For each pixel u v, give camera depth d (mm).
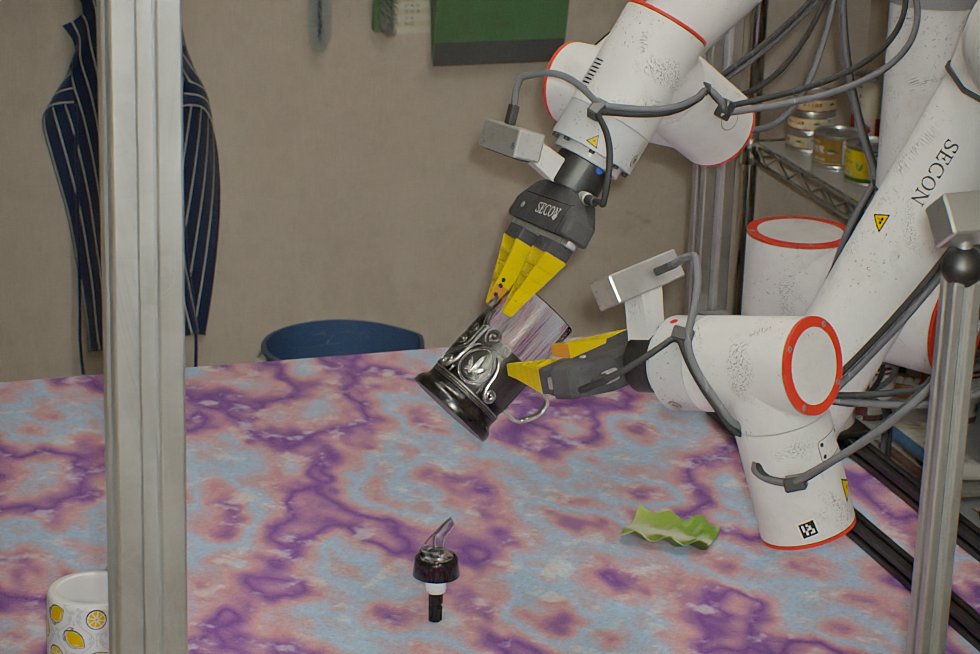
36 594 2295
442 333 4329
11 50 3933
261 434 2701
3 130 3969
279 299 4212
